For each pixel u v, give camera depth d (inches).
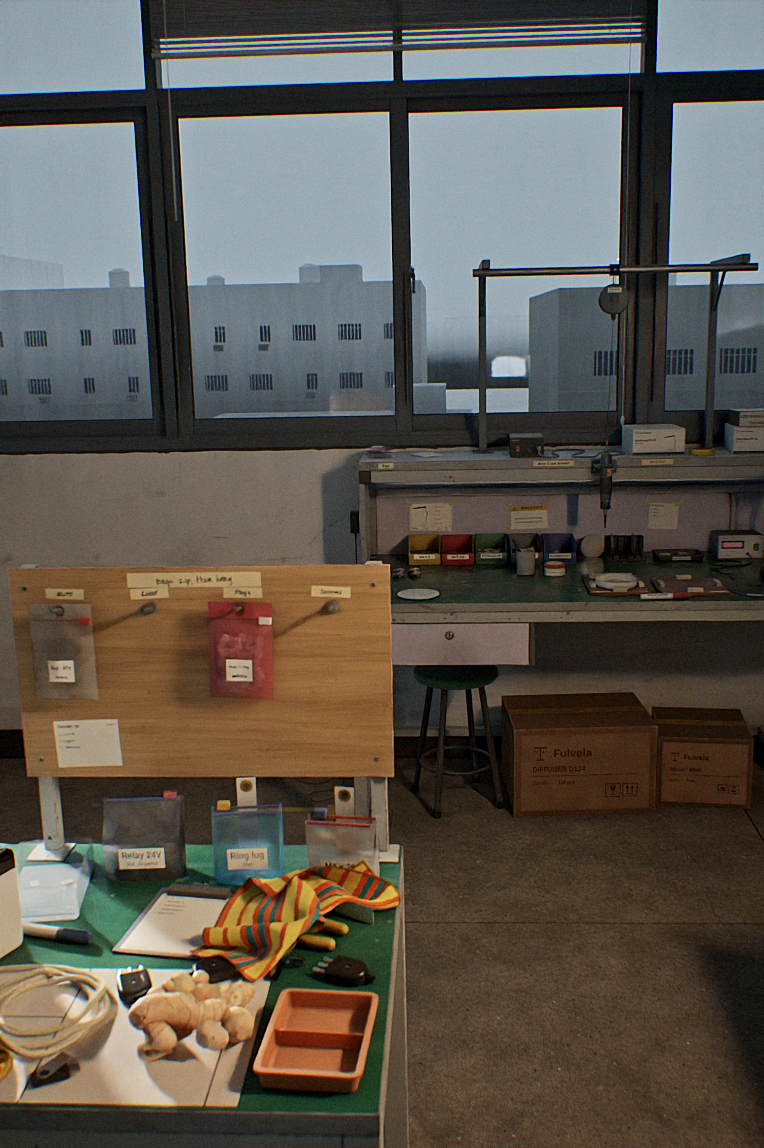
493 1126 87.83
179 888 63.89
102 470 157.01
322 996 52.73
